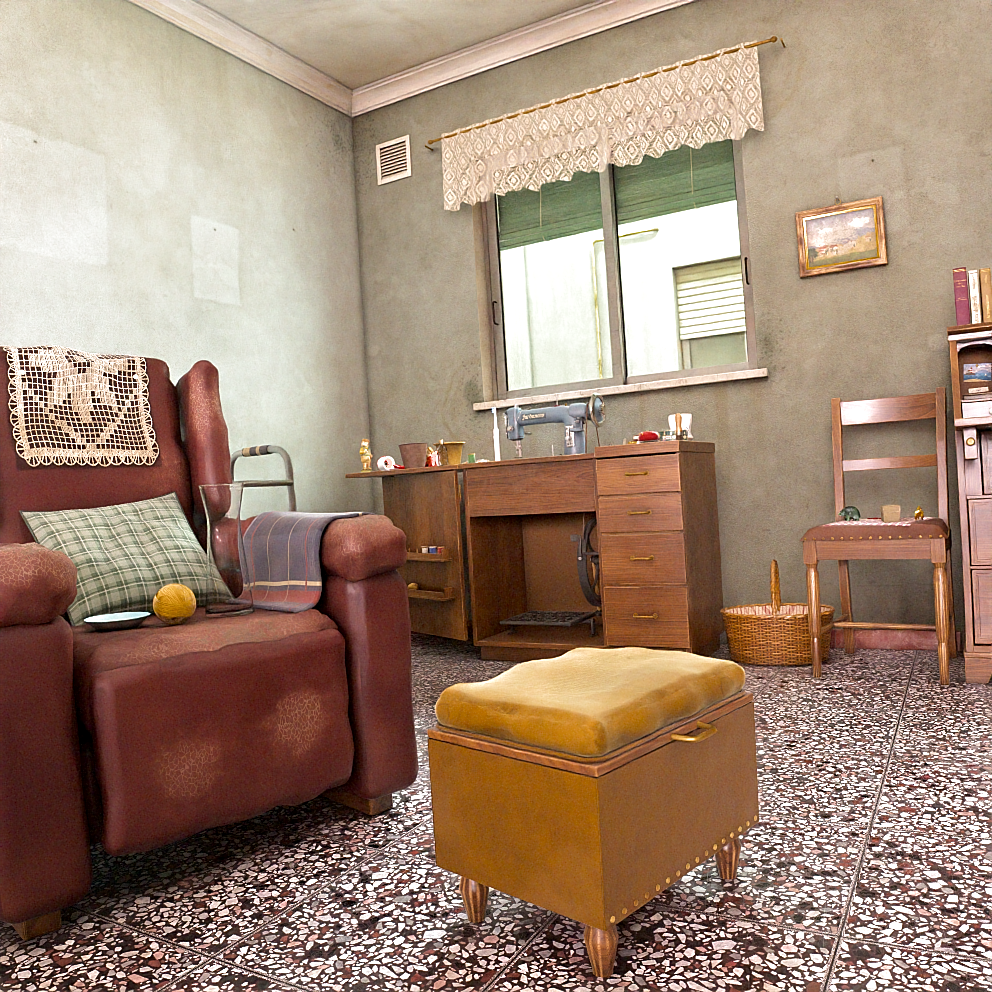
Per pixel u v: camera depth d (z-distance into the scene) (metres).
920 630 2.864
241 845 1.575
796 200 3.022
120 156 2.874
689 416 3.090
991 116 2.694
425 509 3.354
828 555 2.555
